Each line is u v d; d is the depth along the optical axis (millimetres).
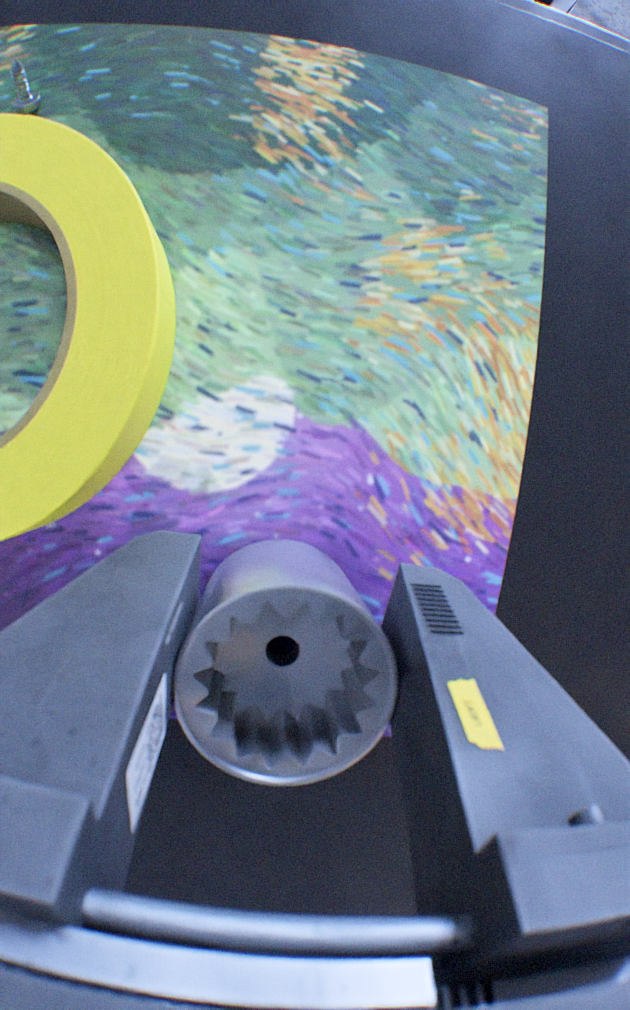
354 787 160
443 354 142
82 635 77
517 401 146
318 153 131
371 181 134
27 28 114
